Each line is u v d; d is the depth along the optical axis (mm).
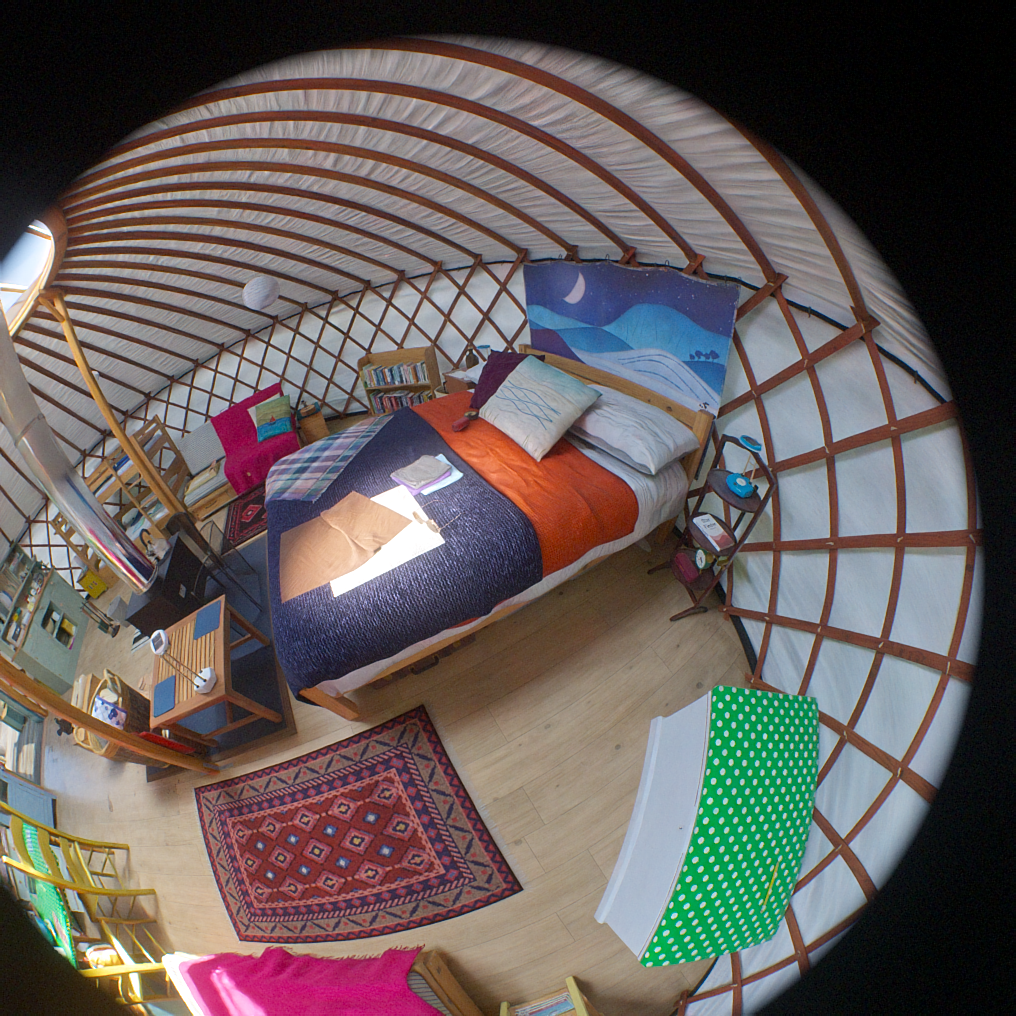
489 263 1543
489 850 864
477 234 1185
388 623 905
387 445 1510
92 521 807
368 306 2365
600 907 596
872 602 311
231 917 609
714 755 537
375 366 2722
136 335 1323
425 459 1289
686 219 342
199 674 1005
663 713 1053
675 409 1093
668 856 483
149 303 1051
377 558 1010
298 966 406
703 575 1194
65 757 1079
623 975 319
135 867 647
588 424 1155
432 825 963
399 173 573
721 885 282
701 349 802
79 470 2070
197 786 1096
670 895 352
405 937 637
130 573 1057
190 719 1353
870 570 325
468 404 1712
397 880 818
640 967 321
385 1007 252
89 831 687
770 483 643
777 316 400
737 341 646
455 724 1225
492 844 878
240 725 1212
